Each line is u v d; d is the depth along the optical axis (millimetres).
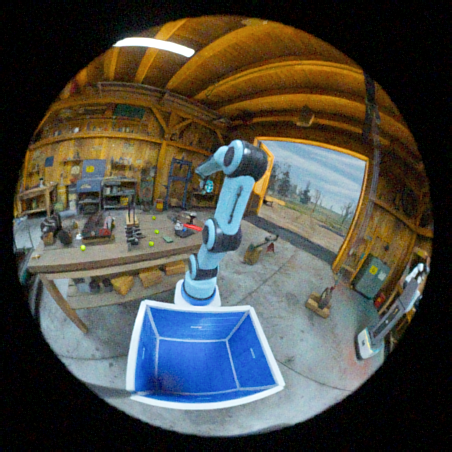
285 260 2570
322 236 6019
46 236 229
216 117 2913
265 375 273
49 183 954
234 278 1750
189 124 3479
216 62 1036
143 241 704
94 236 499
